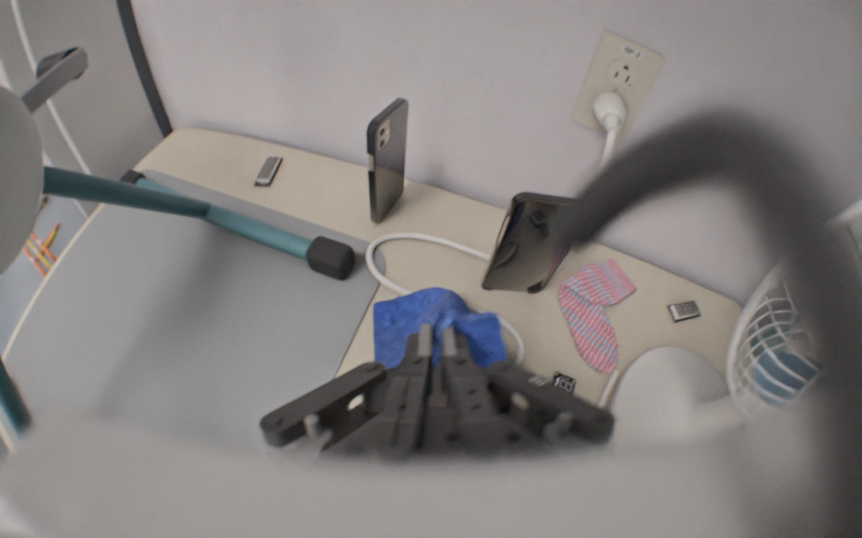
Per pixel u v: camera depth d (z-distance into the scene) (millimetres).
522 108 369
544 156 411
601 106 300
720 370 368
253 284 362
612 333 378
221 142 501
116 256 352
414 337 180
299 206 437
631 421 305
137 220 390
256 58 402
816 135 220
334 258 354
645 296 421
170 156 474
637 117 324
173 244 376
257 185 447
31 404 209
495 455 85
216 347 315
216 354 311
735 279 434
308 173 474
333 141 499
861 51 114
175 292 341
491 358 199
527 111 370
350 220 432
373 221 421
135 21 358
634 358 368
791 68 190
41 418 207
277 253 389
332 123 471
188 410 273
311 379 314
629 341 380
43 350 253
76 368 259
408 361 147
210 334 322
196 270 361
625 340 380
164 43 397
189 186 435
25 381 220
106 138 417
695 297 432
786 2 144
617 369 358
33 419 201
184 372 293
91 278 326
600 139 364
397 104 333
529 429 127
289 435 102
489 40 315
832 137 207
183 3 331
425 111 413
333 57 380
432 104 402
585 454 99
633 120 324
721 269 433
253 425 280
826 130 207
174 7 337
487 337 197
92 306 306
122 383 268
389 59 366
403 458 86
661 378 329
